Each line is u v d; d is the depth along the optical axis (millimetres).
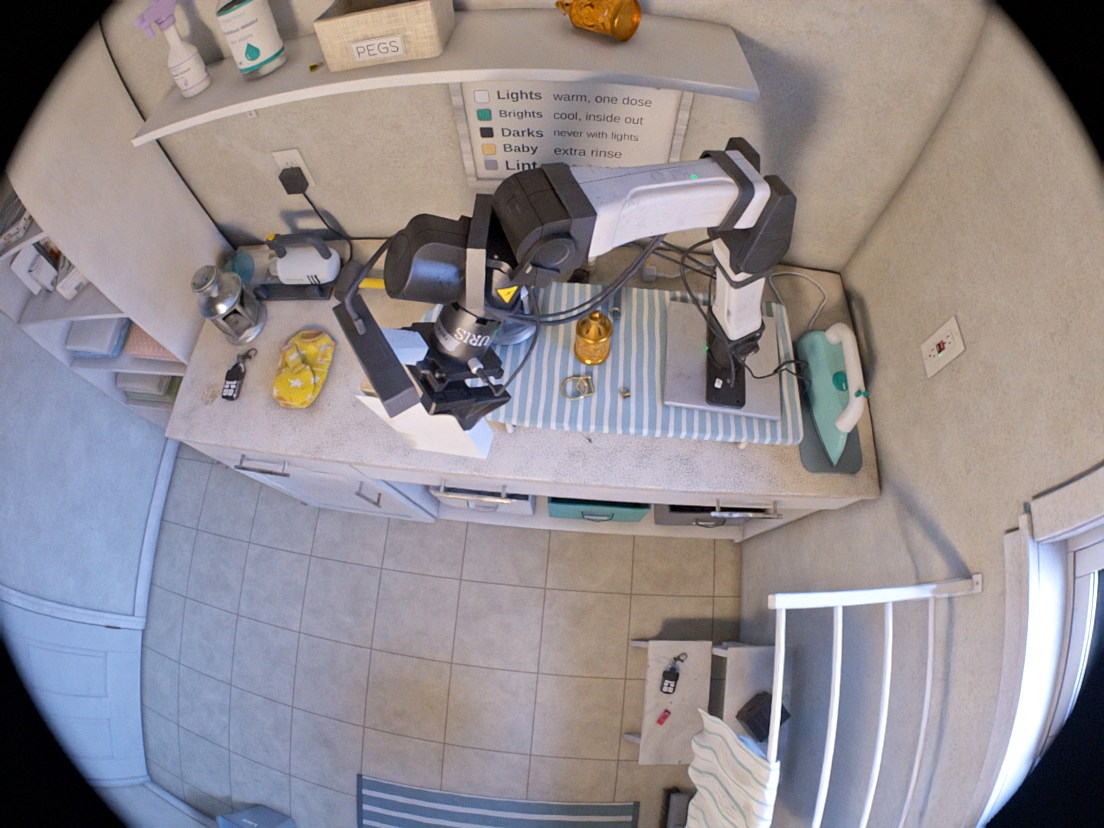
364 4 527
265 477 1267
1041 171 382
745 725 968
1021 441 488
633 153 846
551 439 915
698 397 808
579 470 891
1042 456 439
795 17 534
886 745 640
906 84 576
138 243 791
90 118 518
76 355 1123
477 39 546
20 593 800
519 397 827
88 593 1217
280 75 547
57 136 437
